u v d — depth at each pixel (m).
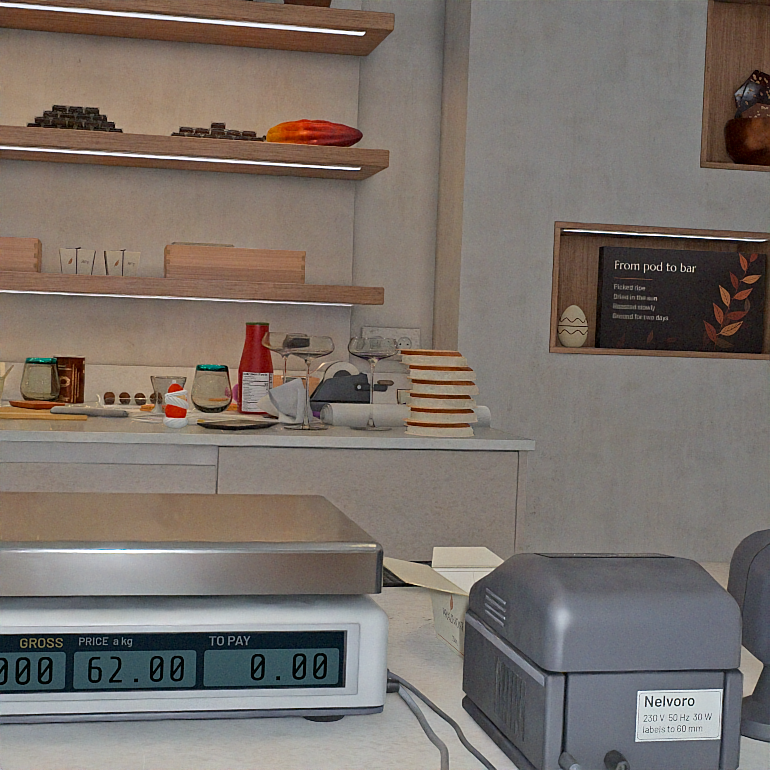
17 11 3.016
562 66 3.238
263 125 3.339
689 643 0.739
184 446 2.544
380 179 3.427
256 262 3.104
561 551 3.305
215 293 3.020
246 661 0.819
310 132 3.193
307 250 3.378
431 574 1.058
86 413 2.787
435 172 3.455
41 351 3.260
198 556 0.817
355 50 3.309
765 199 3.364
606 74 3.262
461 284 3.217
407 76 3.426
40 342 3.259
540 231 3.249
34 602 0.822
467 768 0.783
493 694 0.817
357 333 3.436
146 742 0.809
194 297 3.069
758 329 3.427
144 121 3.280
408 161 3.439
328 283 3.394
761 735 0.853
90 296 3.277
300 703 0.829
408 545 2.595
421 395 2.655
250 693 0.821
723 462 3.379
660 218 3.310
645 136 3.290
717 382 3.364
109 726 0.838
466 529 2.617
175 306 3.320
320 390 3.148
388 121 3.423
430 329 3.475
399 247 3.446
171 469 2.495
